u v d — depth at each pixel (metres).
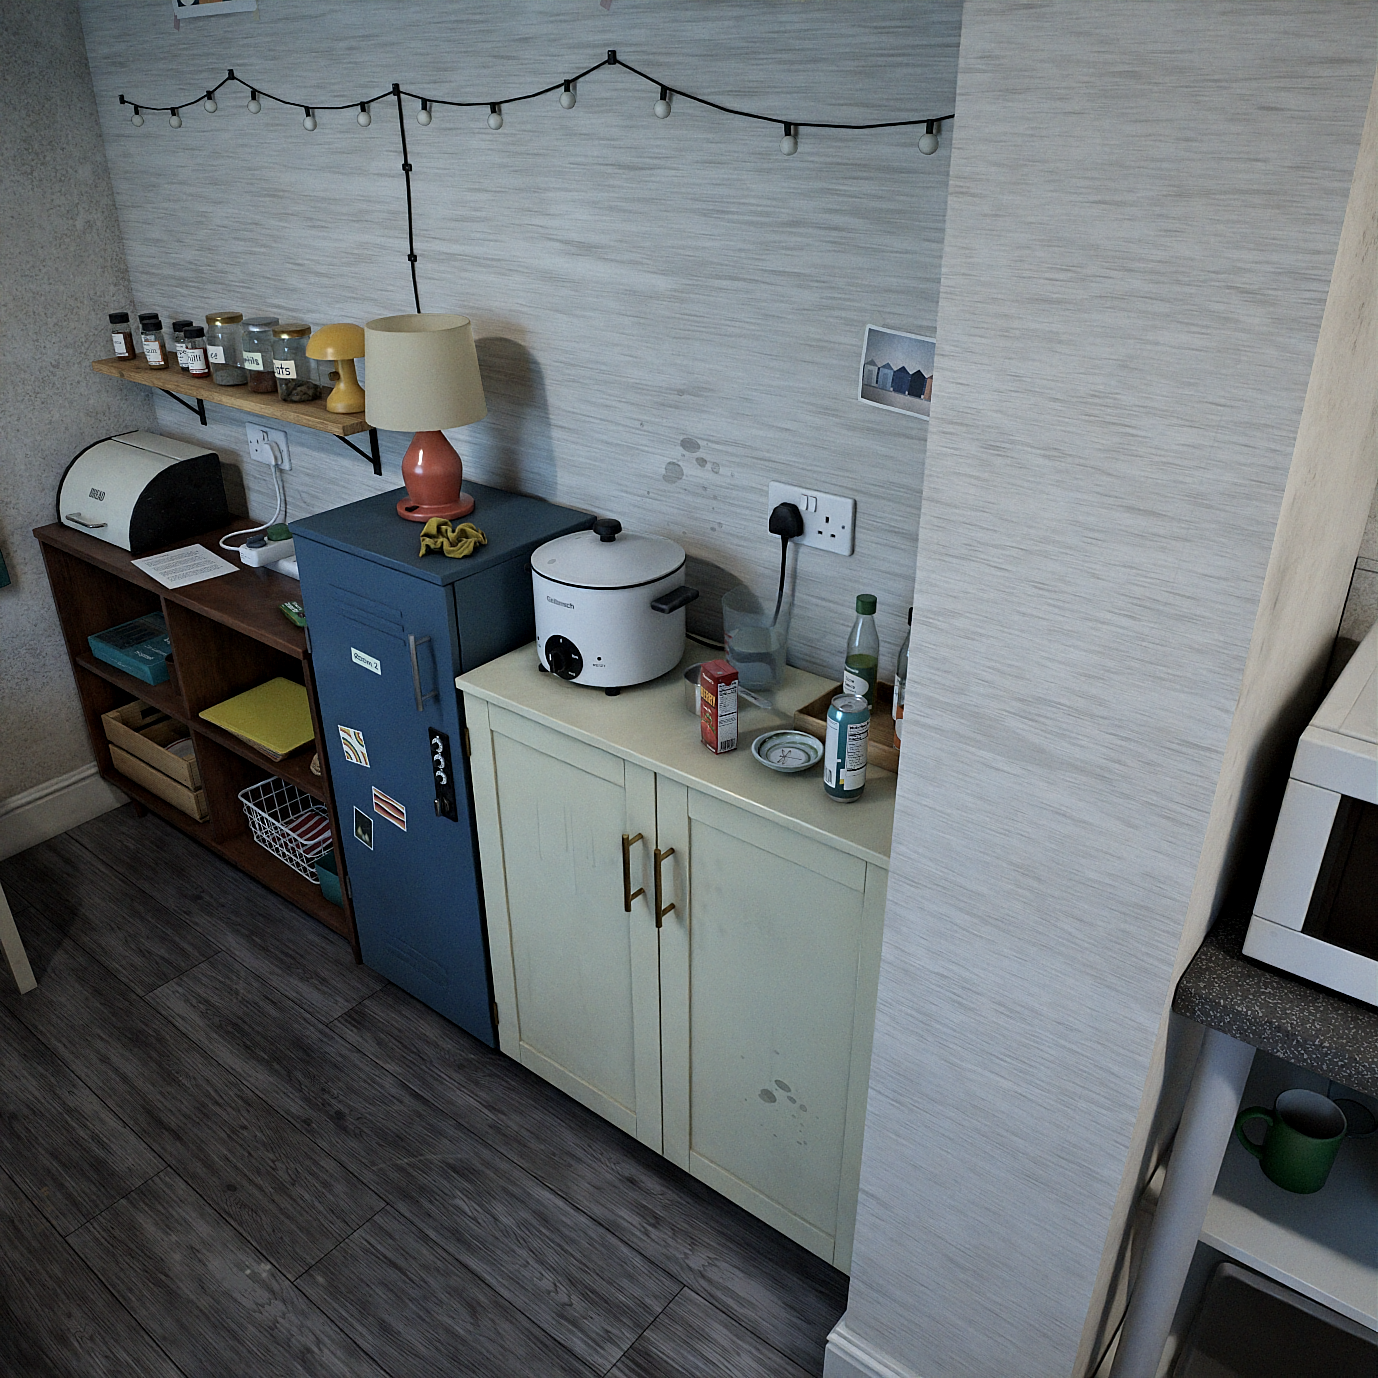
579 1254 1.890
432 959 2.214
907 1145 1.408
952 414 1.030
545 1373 1.712
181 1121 2.133
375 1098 2.184
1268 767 1.205
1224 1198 1.362
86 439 2.744
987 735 1.128
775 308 1.655
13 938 2.383
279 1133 2.110
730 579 1.889
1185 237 0.861
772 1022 1.665
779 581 1.828
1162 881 1.065
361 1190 2.001
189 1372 1.709
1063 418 0.969
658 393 1.844
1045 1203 1.300
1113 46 0.843
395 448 2.313
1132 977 1.122
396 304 2.158
